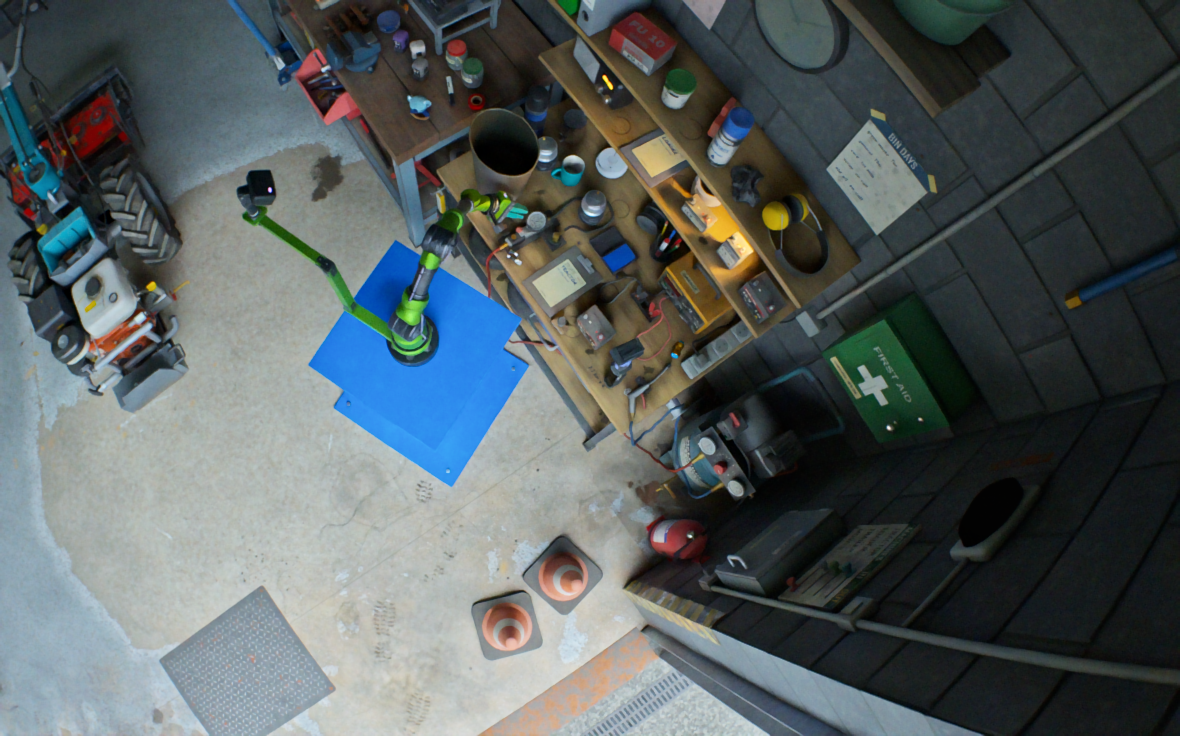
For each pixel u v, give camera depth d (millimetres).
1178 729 401
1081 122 898
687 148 1727
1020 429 1424
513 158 2303
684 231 2008
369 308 2247
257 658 2704
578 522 2987
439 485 2949
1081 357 1186
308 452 2907
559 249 2378
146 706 2577
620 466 3052
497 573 2907
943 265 1460
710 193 2043
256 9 3297
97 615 2626
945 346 1582
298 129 3181
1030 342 1316
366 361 2214
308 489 2878
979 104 1096
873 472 2038
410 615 2830
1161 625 547
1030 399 1400
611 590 2947
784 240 1710
